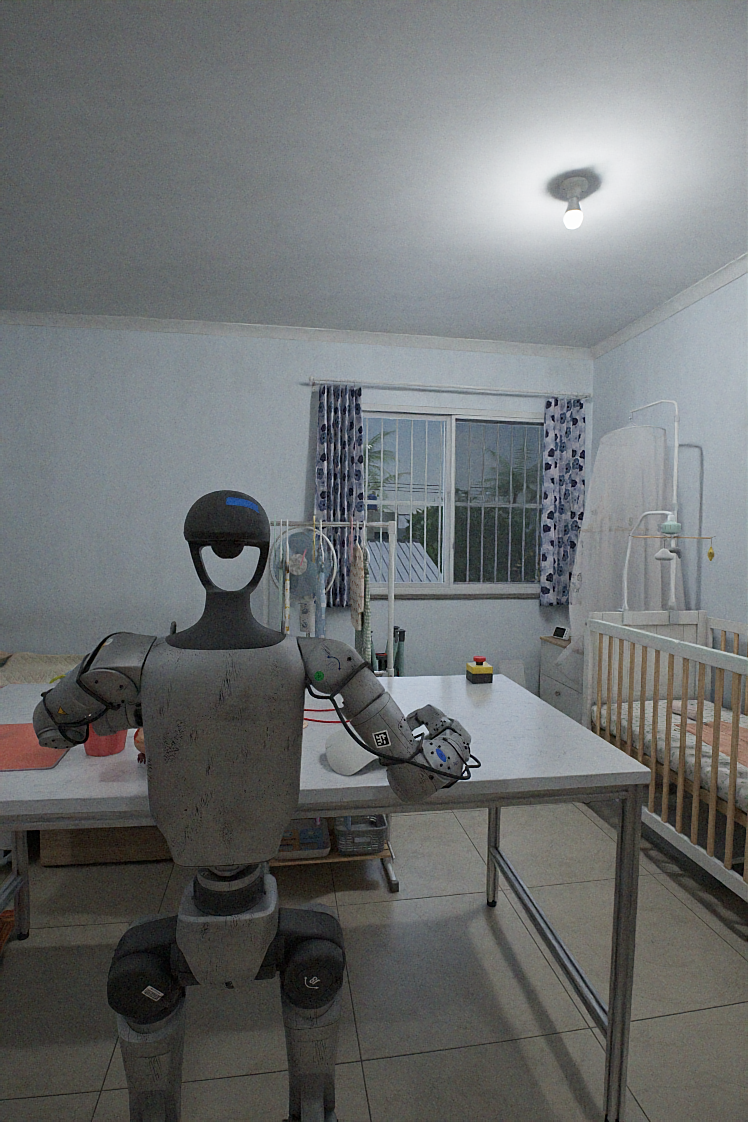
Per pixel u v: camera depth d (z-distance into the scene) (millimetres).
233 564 3597
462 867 2157
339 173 2031
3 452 3356
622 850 1139
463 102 1681
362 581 1934
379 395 3700
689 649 1968
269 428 3598
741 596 2637
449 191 2131
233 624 720
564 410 3784
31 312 3292
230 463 3569
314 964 755
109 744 1157
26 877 1723
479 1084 1267
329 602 3586
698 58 1492
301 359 3612
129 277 2864
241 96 1665
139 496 3490
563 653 3287
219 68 1560
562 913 1883
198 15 1391
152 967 727
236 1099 1224
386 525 2083
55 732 799
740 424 2643
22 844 1699
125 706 832
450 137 1836
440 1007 1490
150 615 3529
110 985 718
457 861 2198
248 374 3564
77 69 1555
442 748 780
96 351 3416
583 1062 1322
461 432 3795
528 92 1636
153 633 3536
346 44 1480
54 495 3412
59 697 764
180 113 1733
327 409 3593
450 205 2222
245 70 1567
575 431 3818
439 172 2018
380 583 3785
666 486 3169
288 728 715
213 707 693
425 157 1938
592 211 2241
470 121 1761
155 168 2001
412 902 1941
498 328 3526
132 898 1935
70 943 1704
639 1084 1262
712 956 1671
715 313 2792
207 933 718
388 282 2911
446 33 1441
